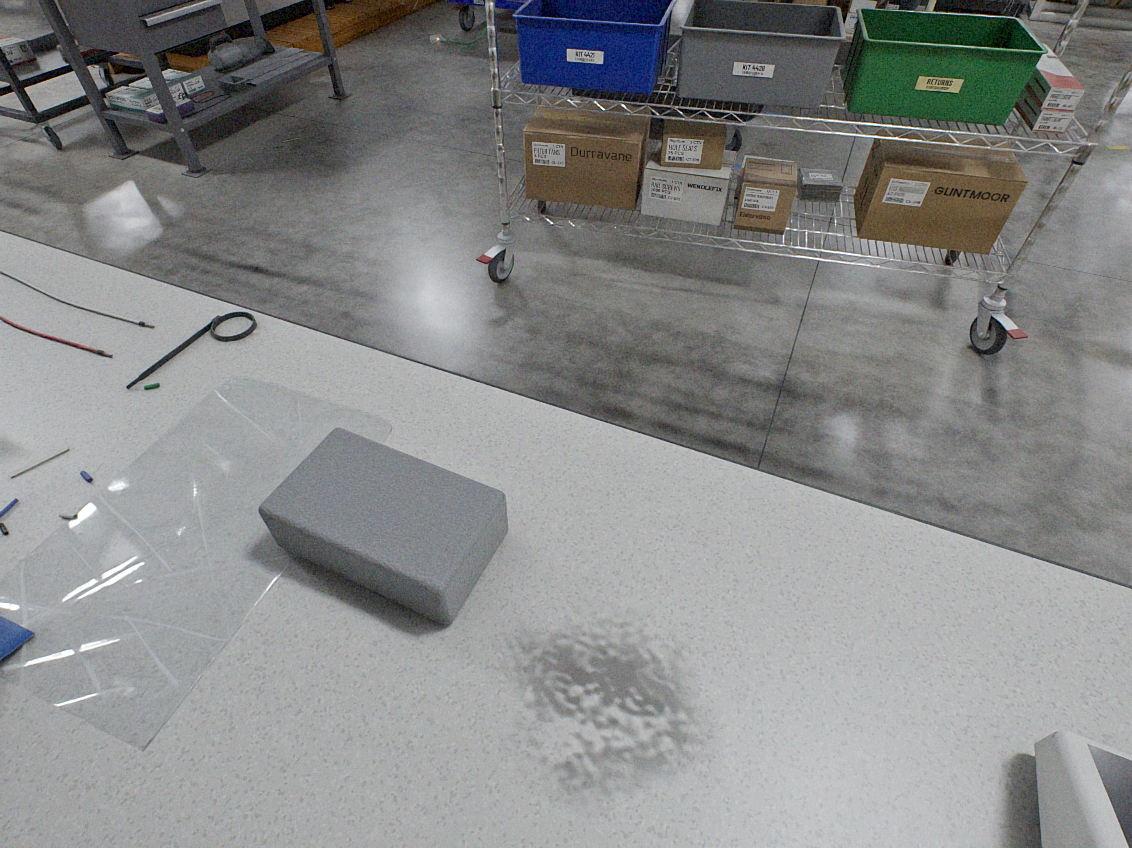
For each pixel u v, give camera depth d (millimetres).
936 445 1632
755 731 300
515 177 2706
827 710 307
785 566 362
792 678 317
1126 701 309
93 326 520
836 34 1586
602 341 1932
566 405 1738
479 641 331
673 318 2011
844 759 291
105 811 278
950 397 1756
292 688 315
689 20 1686
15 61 2828
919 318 2007
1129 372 1825
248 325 520
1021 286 2128
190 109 2706
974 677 317
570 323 1995
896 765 290
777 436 1656
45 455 422
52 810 278
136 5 2316
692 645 330
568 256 2268
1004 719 303
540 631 335
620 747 295
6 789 284
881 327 1975
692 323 1993
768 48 1551
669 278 2168
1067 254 2266
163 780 286
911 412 1715
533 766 290
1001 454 1610
